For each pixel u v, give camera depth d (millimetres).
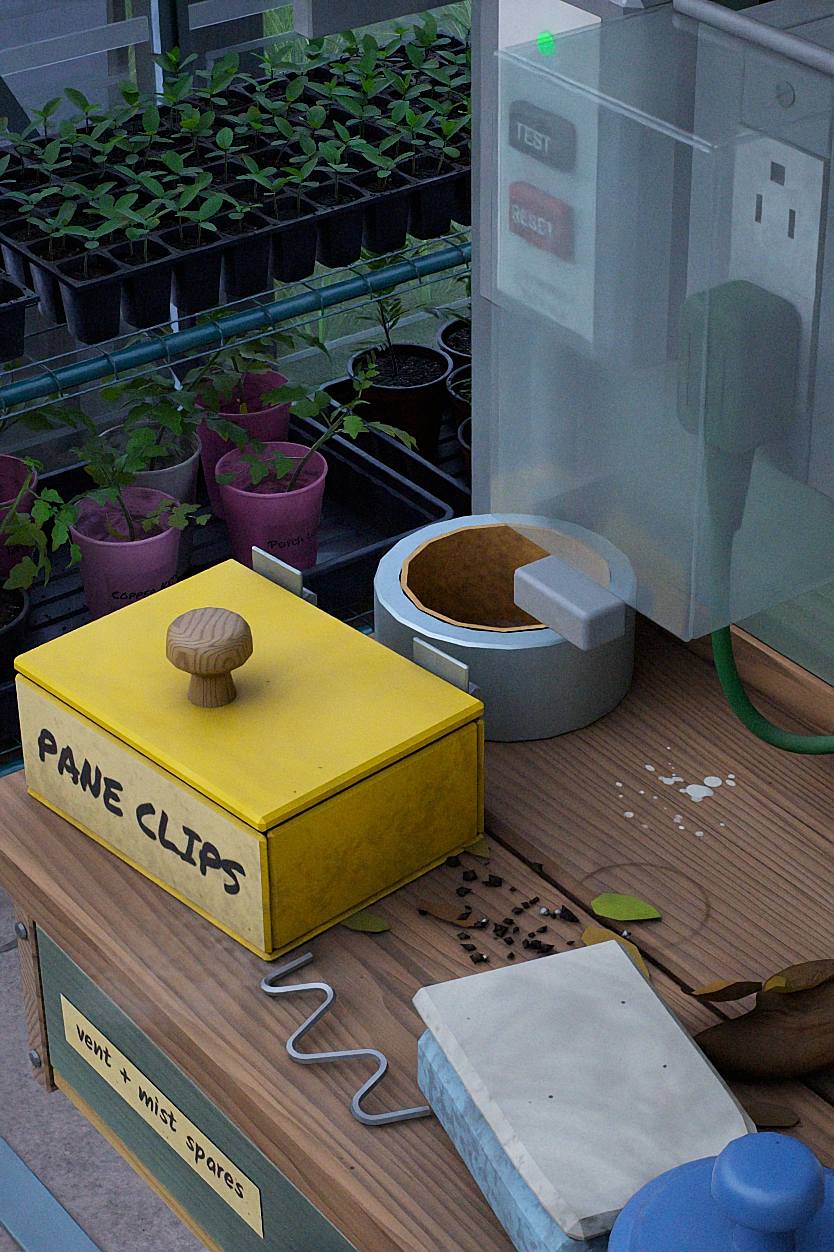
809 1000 724
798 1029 716
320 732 775
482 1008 694
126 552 2182
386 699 789
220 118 2263
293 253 2102
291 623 825
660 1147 651
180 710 785
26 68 2324
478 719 791
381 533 2420
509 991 700
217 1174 770
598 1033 686
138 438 2207
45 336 2541
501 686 847
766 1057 714
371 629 2302
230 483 2310
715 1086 670
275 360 2428
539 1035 685
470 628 850
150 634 820
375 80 2277
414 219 2174
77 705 792
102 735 788
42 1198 1791
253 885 755
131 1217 1781
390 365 2533
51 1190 1803
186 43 2396
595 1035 686
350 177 2152
